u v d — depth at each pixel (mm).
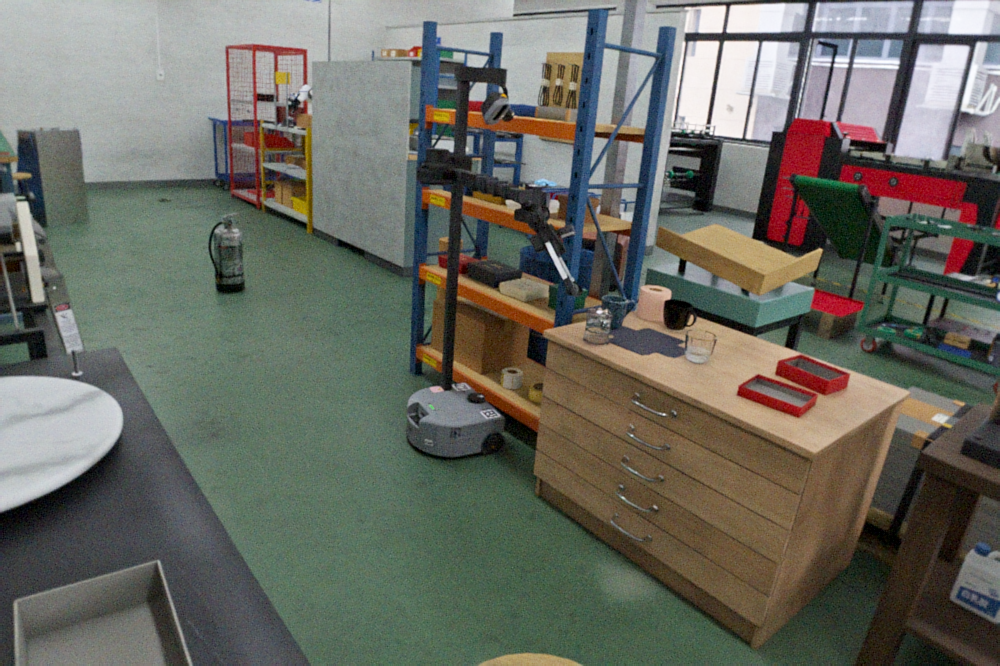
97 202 6735
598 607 1774
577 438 2034
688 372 1815
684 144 9404
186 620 588
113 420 842
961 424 1522
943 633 1449
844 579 1950
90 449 771
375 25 9022
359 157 5031
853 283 4746
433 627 1659
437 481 2306
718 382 1763
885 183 6174
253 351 3279
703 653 1639
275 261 4975
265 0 7994
